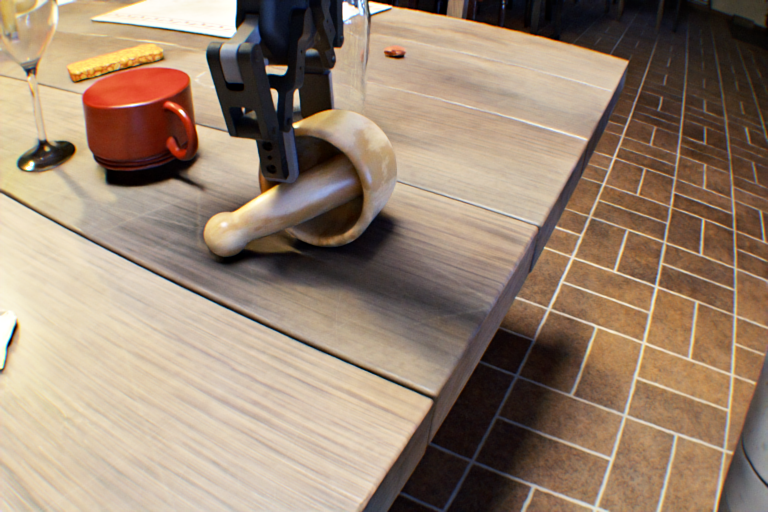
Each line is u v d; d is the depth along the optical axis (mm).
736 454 219
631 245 1790
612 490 1076
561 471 1119
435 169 479
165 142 428
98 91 422
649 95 3019
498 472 1118
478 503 1059
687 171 2270
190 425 266
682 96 3097
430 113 573
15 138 510
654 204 2015
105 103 402
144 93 417
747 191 2184
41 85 633
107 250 372
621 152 2351
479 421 1223
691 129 2675
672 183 2165
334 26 374
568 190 510
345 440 266
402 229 407
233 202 425
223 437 262
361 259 377
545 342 1425
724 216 1991
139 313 326
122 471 240
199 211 413
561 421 1226
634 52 3774
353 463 256
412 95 610
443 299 350
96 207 413
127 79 443
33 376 279
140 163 429
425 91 623
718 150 2501
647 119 2705
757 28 5889
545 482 1098
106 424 261
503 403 1265
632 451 1155
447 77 665
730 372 1342
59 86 625
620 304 1553
